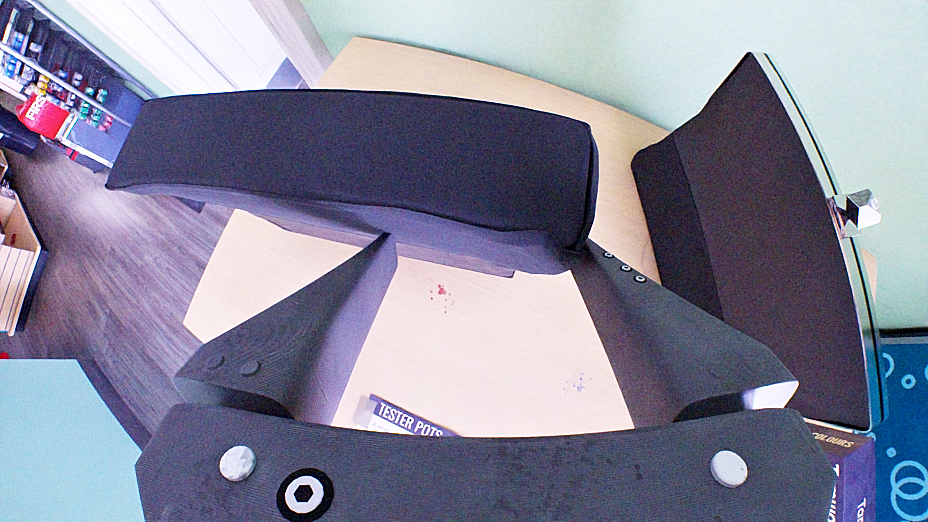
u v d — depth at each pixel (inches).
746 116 6.45
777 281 6.24
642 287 3.39
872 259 10.71
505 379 11.23
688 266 9.69
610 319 3.50
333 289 3.50
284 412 2.14
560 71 13.69
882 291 12.72
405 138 4.39
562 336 11.45
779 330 6.20
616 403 10.69
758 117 6.06
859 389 3.81
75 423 33.13
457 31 13.82
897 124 5.93
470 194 4.12
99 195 61.82
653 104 12.77
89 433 33.97
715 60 9.09
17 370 30.35
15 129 65.78
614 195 12.57
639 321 2.89
